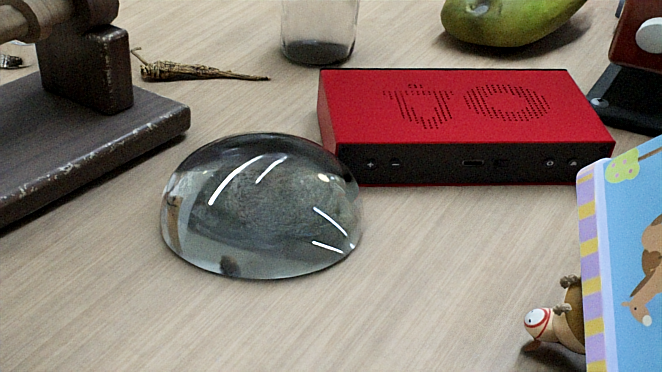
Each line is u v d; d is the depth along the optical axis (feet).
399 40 1.821
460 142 1.358
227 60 1.714
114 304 1.163
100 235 1.274
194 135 1.497
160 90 1.610
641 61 1.508
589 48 1.837
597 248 0.973
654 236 0.921
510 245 1.304
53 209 1.316
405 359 1.111
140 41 1.759
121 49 1.358
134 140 1.384
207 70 1.647
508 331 1.161
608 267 0.964
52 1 1.286
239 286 1.203
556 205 1.390
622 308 0.931
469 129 1.386
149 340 1.115
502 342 1.144
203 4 1.911
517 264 1.270
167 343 1.112
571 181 1.434
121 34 1.345
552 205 1.389
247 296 1.188
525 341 1.148
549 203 1.393
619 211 0.978
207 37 1.788
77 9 1.311
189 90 1.615
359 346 1.125
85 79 1.392
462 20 1.740
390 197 1.384
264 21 1.860
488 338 1.148
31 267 1.212
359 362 1.103
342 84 1.479
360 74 1.510
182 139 1.485
